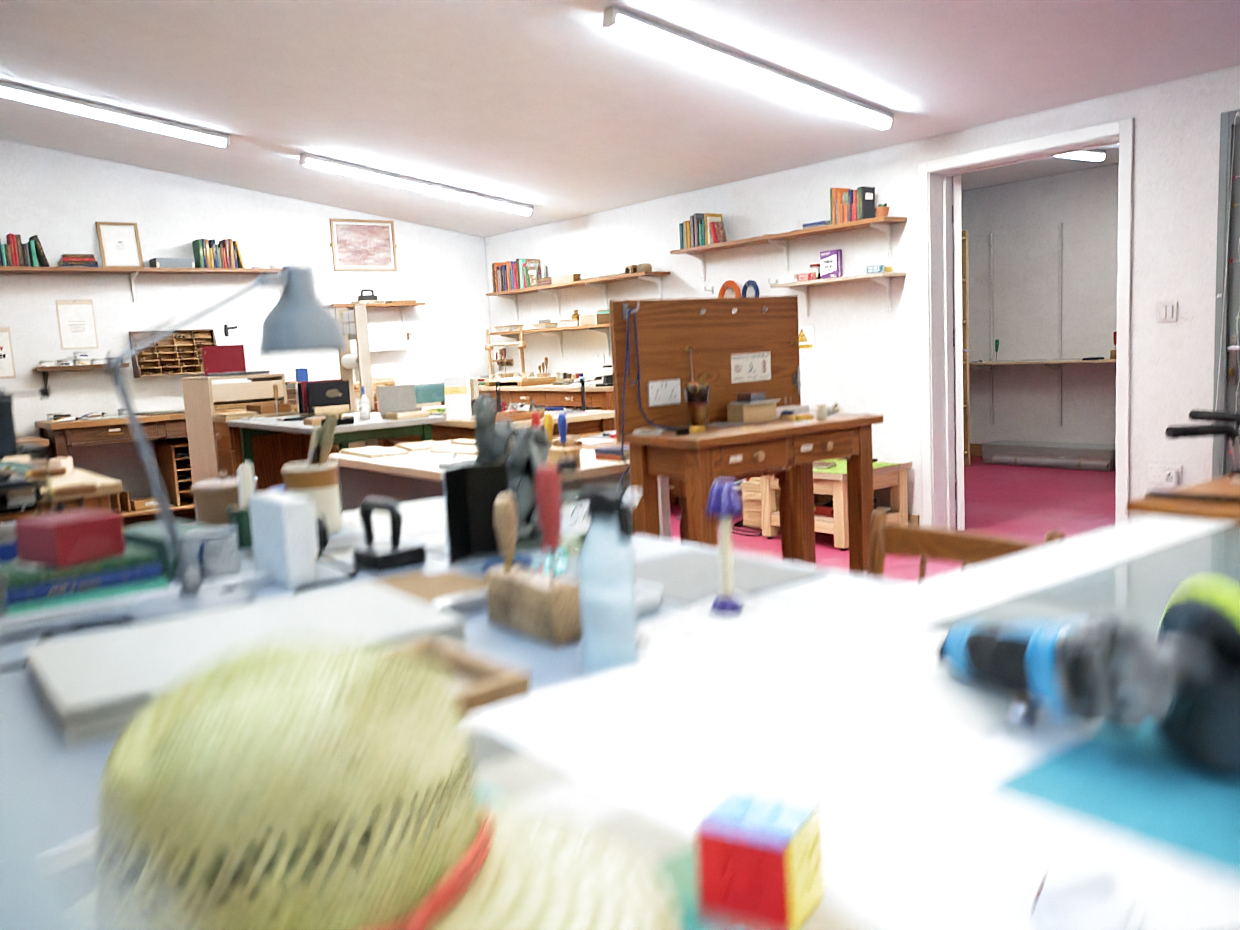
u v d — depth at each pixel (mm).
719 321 3827
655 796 748
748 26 4313
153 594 1552
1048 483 7614
